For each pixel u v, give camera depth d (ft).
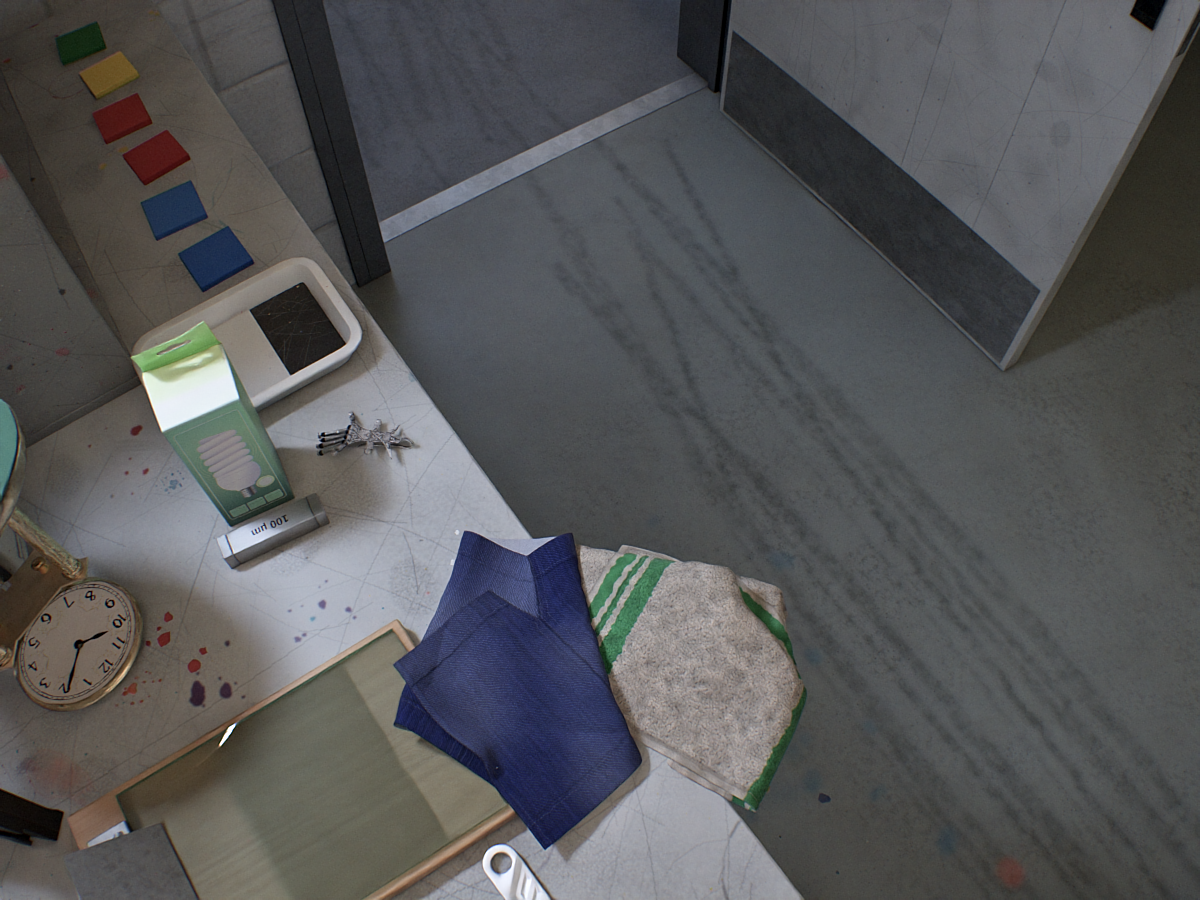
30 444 2.881
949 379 6.540
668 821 2.332
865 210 6.947
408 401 2.966
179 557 2.700
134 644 2.505
